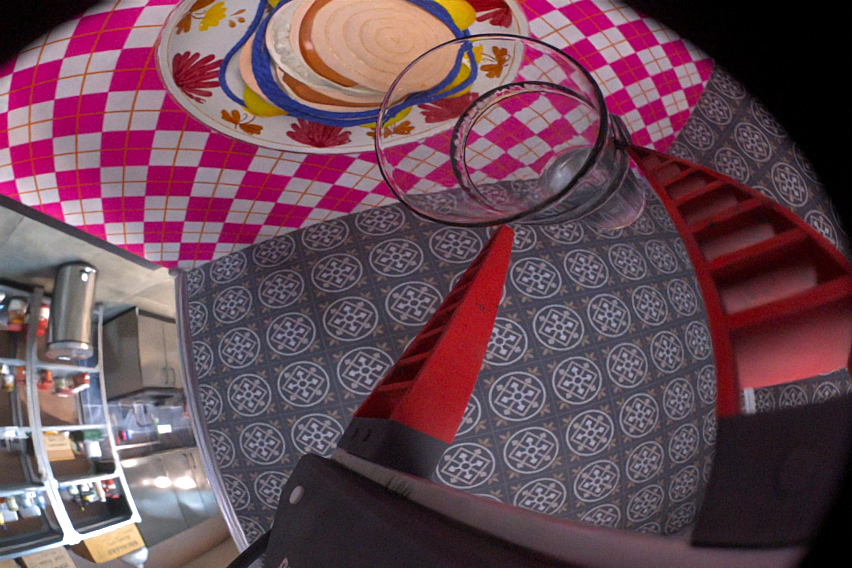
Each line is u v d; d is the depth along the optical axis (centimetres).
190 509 217.4
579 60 11.7
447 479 40.5
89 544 104.4
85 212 28.4
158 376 217.1
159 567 172.8
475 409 41.3
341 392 45.6
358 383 45.3
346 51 9.1
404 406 7.1
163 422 269.3
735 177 13.8
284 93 12.9
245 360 49.8
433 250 45.8
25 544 68.6
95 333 214.7
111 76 9.0
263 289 51.1
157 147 23.2
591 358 38.4
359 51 9.3
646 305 36.8
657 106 14.8
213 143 26.0
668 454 32.4
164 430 265.5
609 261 39.2
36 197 20.0
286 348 48.5
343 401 45.4
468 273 9.9
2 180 12.9
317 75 10.9
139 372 200.4
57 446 129.3
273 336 49.3
